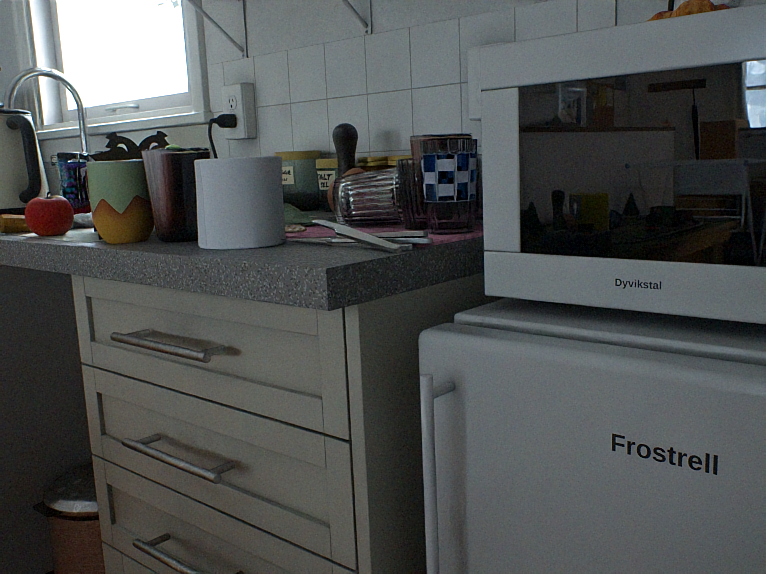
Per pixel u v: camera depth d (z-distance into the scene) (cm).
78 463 167.2
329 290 69.6
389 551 79.3
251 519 90.0
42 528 162.1
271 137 162.3
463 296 86.0
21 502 158.3
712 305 64.3
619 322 71.0
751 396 53.8
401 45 135.6
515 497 68.8
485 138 76.5
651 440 59.3
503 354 67.3
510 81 73.7
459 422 71.8
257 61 161.5
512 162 74.9
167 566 105.1
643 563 61.4
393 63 137.4
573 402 63.3
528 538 68.6
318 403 78.7
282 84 157.5
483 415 69.8
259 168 86.9
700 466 57.0
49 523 151.1
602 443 62.1
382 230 97.8
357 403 74.8
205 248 89.6
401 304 77.7
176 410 97.2
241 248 87.6
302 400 80.3
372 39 139.8
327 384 77.3
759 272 61.4
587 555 64.7
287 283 72.9
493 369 68.2
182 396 95.8
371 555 77.2
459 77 128.5
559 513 65.9
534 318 74.3
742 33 59.5
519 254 76.1
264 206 88.0
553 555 67.0
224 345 88.0
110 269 94.8
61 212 114.9
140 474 106.2
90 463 164.4
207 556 99.3
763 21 58.4
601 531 63.5
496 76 74.6
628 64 65.8
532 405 66.1
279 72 157.5
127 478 108.8
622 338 66.4
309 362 79.8
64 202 116.1
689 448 57.3
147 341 91.3
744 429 54.4
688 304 65.6
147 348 91.3
